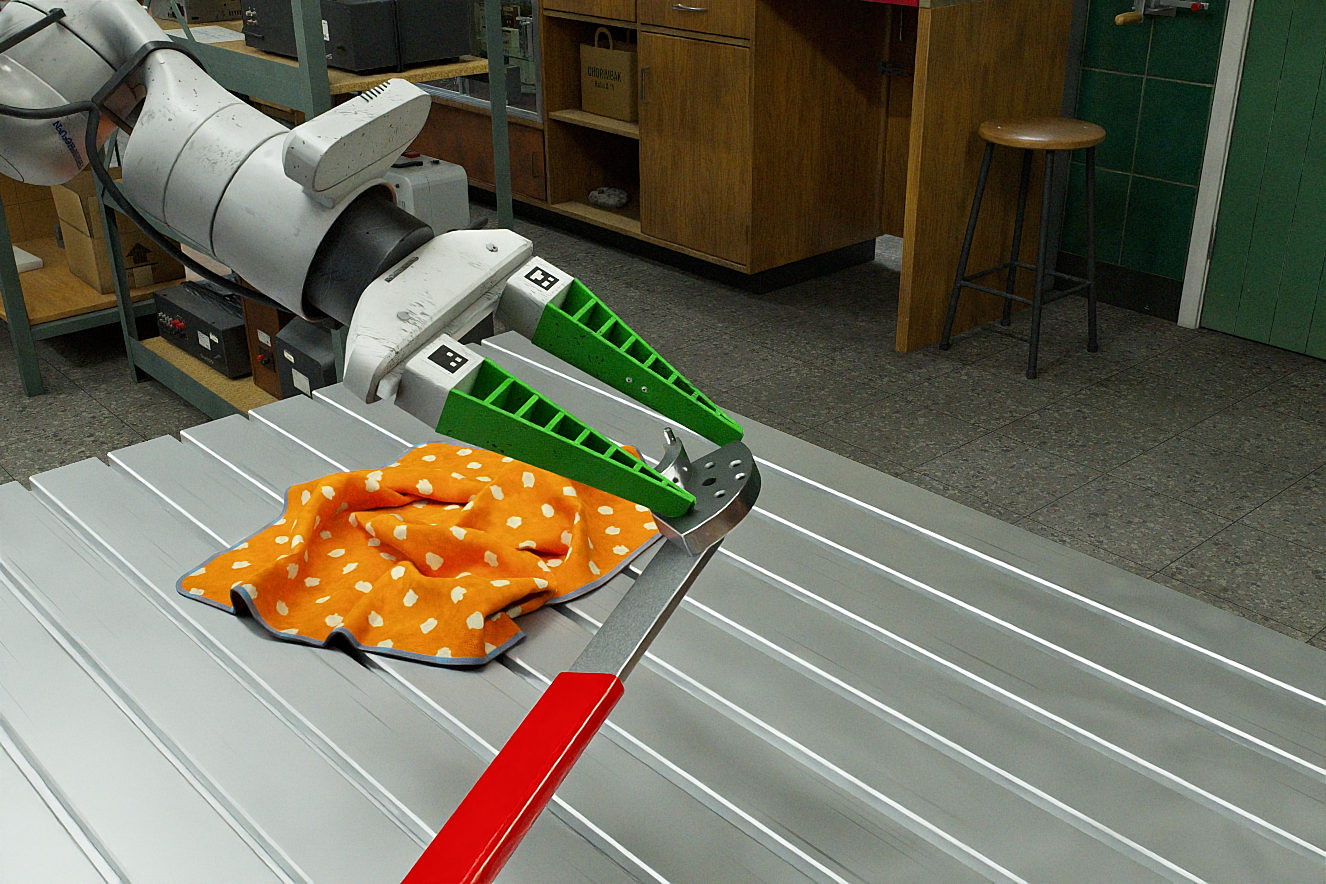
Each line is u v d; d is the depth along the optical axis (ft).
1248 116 11.394
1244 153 11.512
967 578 2.885
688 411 2.062
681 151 13.268
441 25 8.001
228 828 2.187
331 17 7.734
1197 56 11.580
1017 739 2.380
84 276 11.792
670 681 2.603
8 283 10.667
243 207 1.945
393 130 1.959
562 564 2.931
